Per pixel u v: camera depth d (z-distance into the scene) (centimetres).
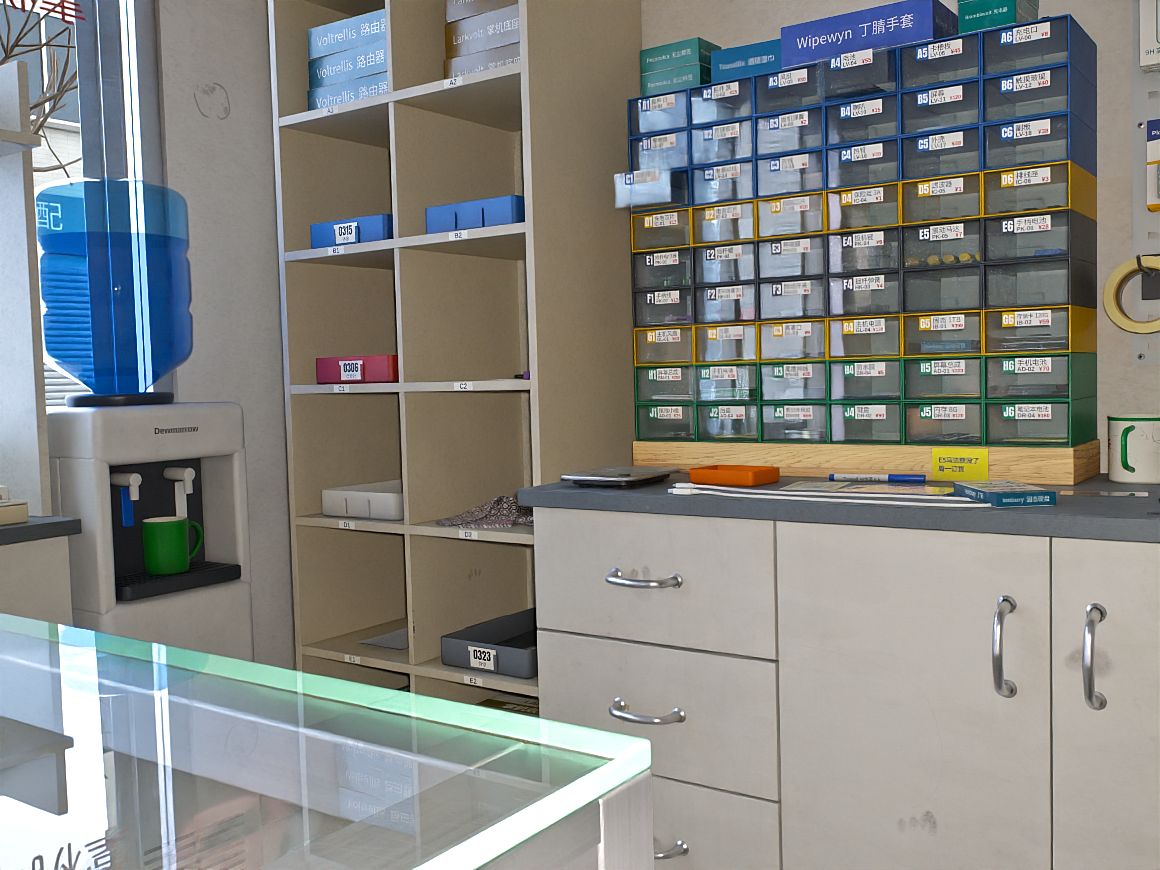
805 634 139.1
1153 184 148.0
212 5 241.9
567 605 160.1
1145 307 154.0
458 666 192.4
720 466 167.0
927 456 156.0
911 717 131.9
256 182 252.0
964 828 129.1
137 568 202.0
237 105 247.5
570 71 181.7
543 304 176.3
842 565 135.7
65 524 180.3
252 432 251.8
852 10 177.6
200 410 200.2
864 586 134.2
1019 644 124.2
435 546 199.5
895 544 131.7
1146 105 152.4
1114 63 156.5
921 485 150.1
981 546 126.0
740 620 144.2
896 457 158.5
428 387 188.8
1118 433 146.8
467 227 184.6
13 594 175.6
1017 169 148.0
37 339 184.4
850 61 156.0
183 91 236.2
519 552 219.5
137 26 228.8
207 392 241.8
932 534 129.1
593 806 26.9
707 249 174.6
